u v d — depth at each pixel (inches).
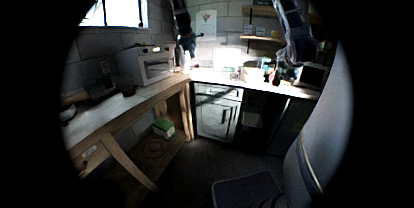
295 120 30.86
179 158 43.37
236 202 19.94
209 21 43.54
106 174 26.21
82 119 12.60
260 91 51.26
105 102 18.90
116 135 33.09
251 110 58.51
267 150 42.27
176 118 50.05
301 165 4.92
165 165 34.41
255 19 35.99
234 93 34.42
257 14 33.73
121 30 26.62
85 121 12.23
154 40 42.46
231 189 23.27
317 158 3.80
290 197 4.72
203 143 51.83
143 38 36.58
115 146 15.40
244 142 47.18
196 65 53.81
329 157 3.01
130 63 24.50
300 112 28.86
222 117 41.22
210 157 44.28
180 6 13.84
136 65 23.86
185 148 48.69
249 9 30.29
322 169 3.19
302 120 29.64
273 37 32.29
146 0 30.20
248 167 38.70
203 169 38.91
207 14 42.00
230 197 21.30
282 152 39.47
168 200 26.93
